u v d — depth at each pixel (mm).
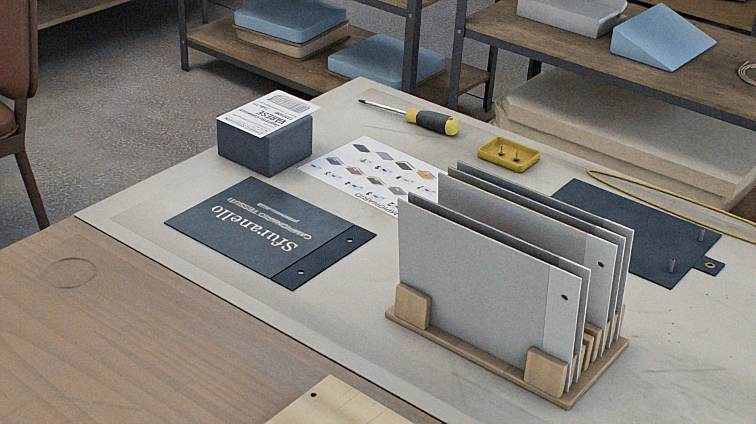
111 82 3922
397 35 4462
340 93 1964
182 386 1243
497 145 1807
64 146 3478
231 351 1303
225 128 1694
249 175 1682
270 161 1662
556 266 1184
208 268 1454
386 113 1900
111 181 3297
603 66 2894
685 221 1620
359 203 1624
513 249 1183
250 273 1449
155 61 4106
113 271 1437
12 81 2654
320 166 1718
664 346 1354
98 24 4404
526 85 3313
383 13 4678
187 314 1363
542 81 3345
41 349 1288
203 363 1281
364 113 1896
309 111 1722
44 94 3806
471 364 1304
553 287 1172
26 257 1455
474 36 3123
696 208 1662
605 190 1691
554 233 1251
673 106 3231
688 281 1484
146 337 1318
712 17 4396
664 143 3012
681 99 2781
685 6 4484
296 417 1156
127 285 1411
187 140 3556
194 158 1721
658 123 3123
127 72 4005
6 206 3141
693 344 1361
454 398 1248
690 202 1677
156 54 4165
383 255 1503
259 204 1601
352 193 1648
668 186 2967
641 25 2993
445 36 4479
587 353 1271
